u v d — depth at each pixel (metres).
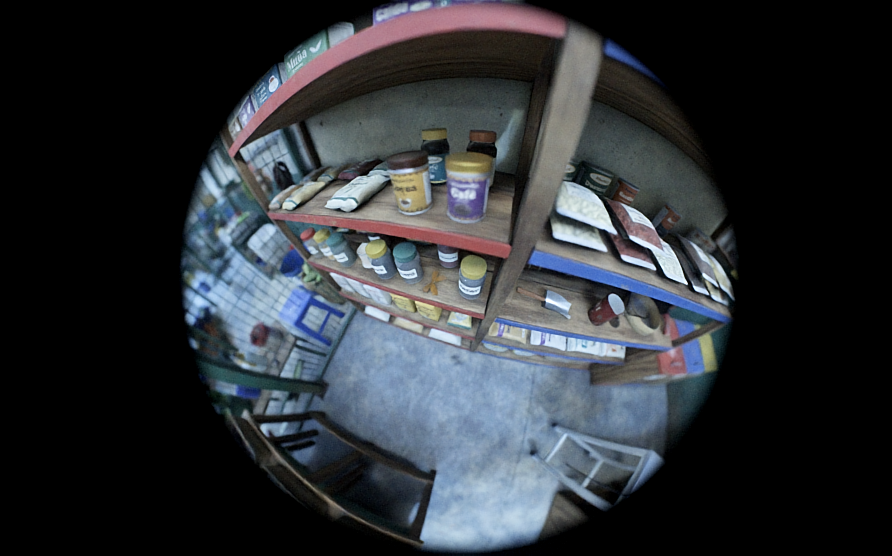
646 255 0.234
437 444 0.810
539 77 0.226
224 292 1.382
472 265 0.492
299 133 0.437
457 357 1.206
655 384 0.841
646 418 0.679
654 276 0.240
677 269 0.211
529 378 1.090
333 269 0.675
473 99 0.340
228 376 0.280
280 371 0.670
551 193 0.188
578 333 0.501
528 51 0.102
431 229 0.305
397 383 1.066
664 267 0.223
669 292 0.215
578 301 0.580
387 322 1.271
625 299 0.557
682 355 0.466
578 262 0.261
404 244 0.546
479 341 0.885
